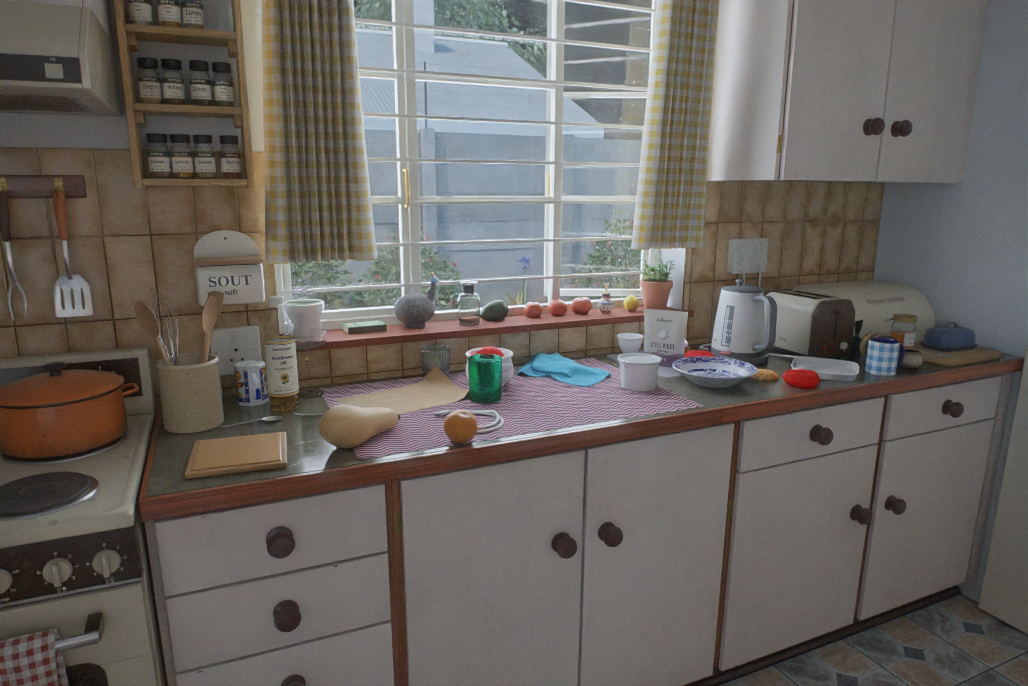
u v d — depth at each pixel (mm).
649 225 2069
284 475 1249
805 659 2081
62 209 1468
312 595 1341
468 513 1449
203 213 1626
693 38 1967
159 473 1253
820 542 1957
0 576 1041
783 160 1925
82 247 1537
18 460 1306
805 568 1954
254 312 1722
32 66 1058
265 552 1283
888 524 2076
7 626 1060
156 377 1660
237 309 1704
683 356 1983
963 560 2300
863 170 2057
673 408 1638
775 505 1843
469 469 1429
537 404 1666
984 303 2261
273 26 1511
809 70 1890
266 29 1530
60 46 1076
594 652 1684
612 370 1982
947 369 2008
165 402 1448
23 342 1528
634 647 1737
